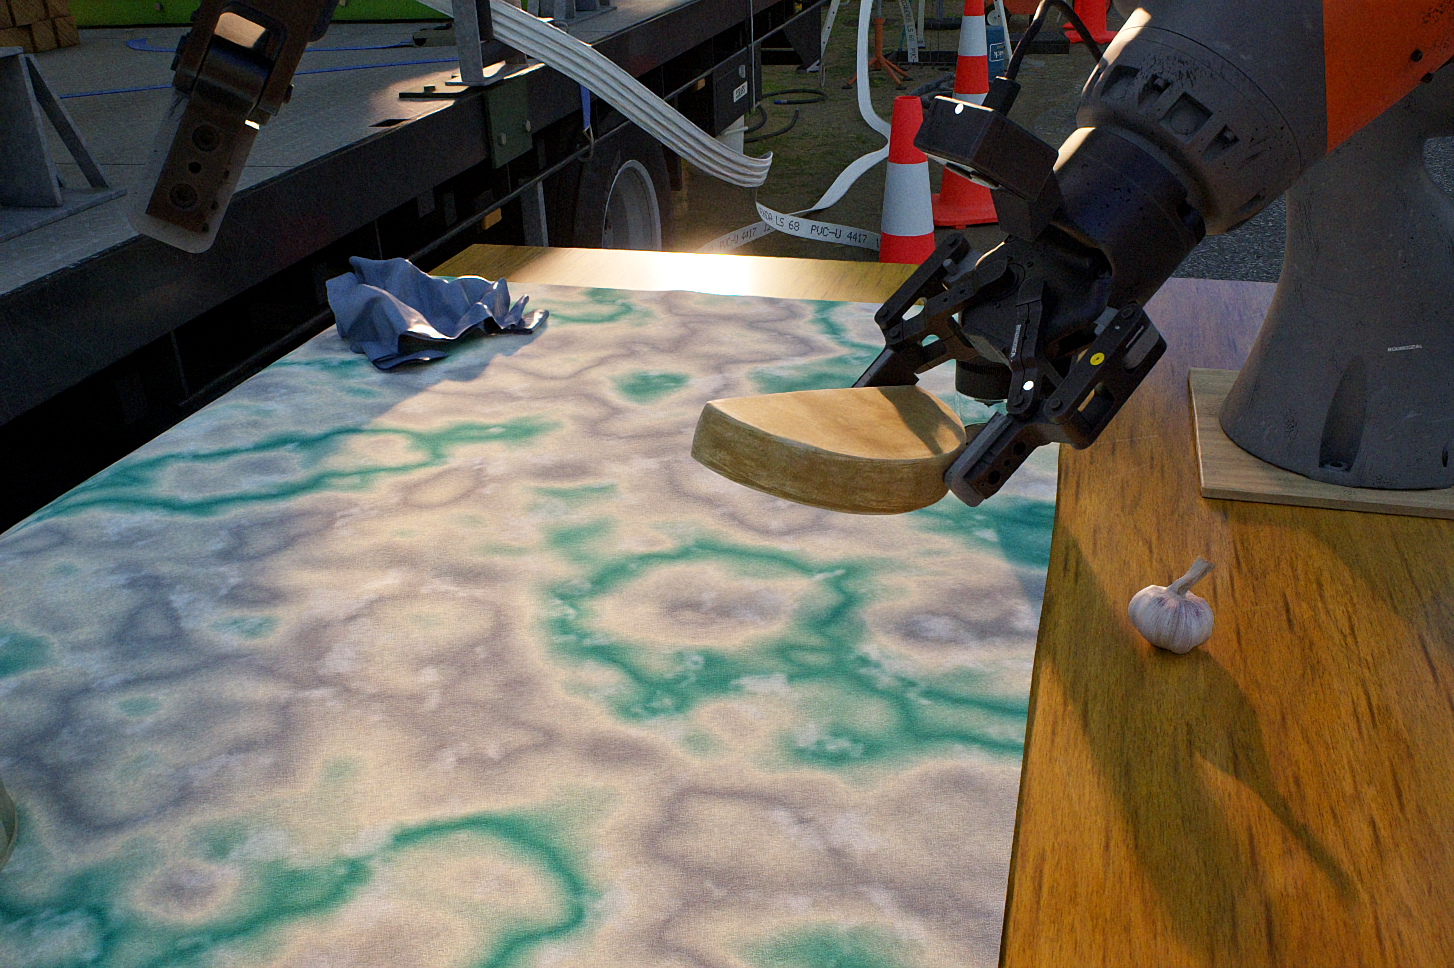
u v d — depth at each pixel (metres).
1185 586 0.879
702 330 1.505
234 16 0.372
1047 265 0.561
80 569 1.033
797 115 7.078
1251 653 0.885
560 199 3.070
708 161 2.670
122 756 0.819
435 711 0.852
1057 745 0.803
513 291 1.665
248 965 0.659
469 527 1.070
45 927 0.679
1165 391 1.304
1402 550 1.002
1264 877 0.694
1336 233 1.036
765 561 1.011
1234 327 1.465
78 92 2.590
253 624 0.955
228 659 0.916
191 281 1.566
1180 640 0.867
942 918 0.673
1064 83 7.821
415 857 0.728
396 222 2.382
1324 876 0.693
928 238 2.674
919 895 0.688
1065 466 1.157
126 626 0.960
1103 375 0.508
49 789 0.788
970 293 0.574
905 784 0.770
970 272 0.605
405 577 1.003
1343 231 1.031
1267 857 0.708
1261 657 0.880
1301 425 1.093
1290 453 1.101
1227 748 0.794
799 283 1.663
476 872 0.716
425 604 0.965
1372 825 0.727
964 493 0.533
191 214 0.323
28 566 1.037
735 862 0.716
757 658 0.893
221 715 0.854
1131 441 1.200
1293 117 0.523
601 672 0.884
